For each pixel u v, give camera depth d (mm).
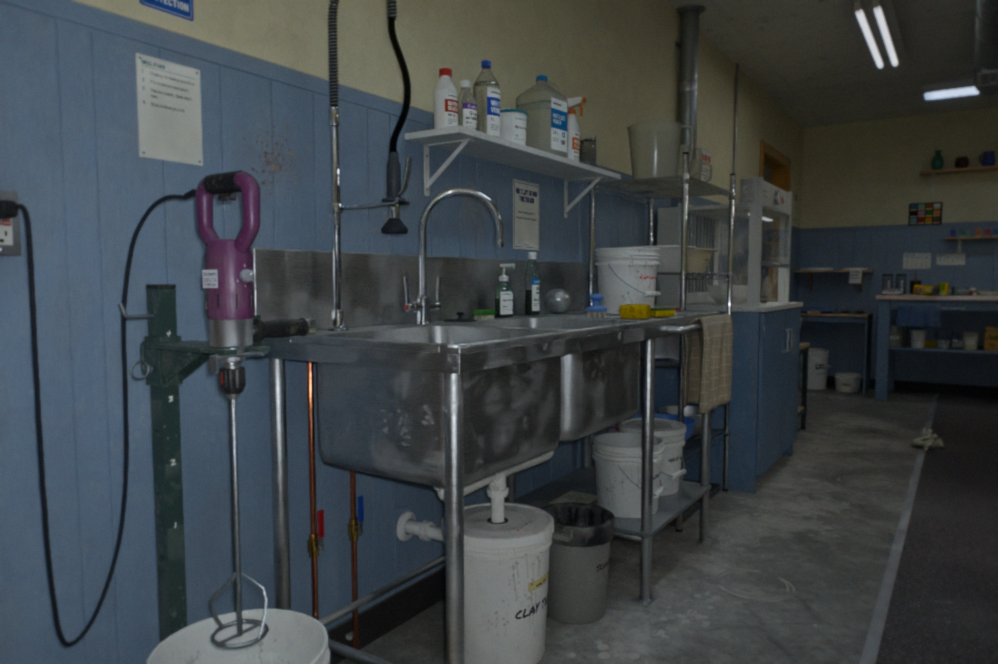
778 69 5008
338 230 1761
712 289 3730
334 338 1503
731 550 2715
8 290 1231
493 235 2481
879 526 2977
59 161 1291
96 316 1357
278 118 1694
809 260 6976
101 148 1353
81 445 1344
